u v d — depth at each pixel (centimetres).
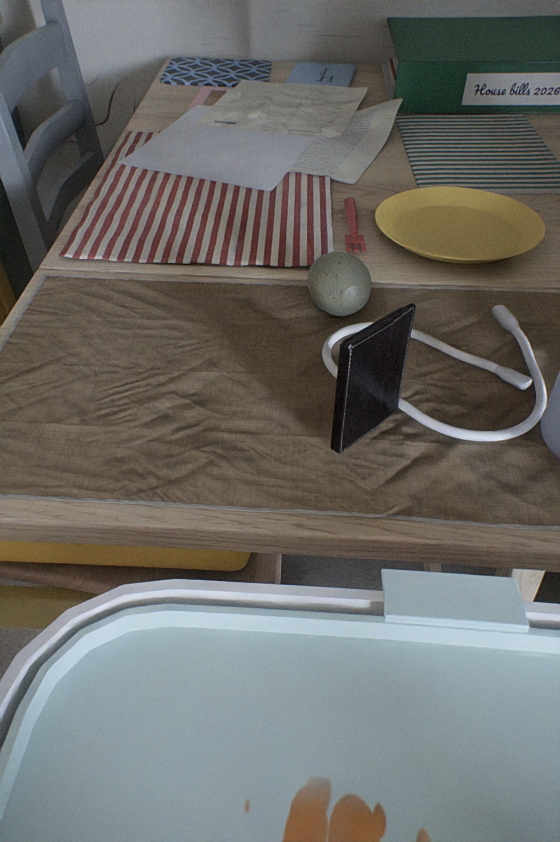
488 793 35.3
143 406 58.1
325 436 55.4
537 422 56.7
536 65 110.9
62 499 50.2
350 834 33.7
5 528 49.4
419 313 69.6
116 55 141.5
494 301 71.4
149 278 74.5
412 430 56.2
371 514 49.4
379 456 53.9
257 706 38.2
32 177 107.5
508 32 123.8
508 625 40.2
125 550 77.5
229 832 33.8
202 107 114.5
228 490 51.0
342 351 47.9
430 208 87.4
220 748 36.6
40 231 107.6
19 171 101.9
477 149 102.9
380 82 128.9
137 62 142.0
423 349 64.8
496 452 54.3
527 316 69.3
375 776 35.7
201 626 41.7
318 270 66.1
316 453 54.0
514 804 35.0
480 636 40.5
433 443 55.0
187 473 52.3
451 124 111.0
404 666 40.1
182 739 36.9
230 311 69.6
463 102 114.6
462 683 39.4
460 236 81.6
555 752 36.8
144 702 38.3
